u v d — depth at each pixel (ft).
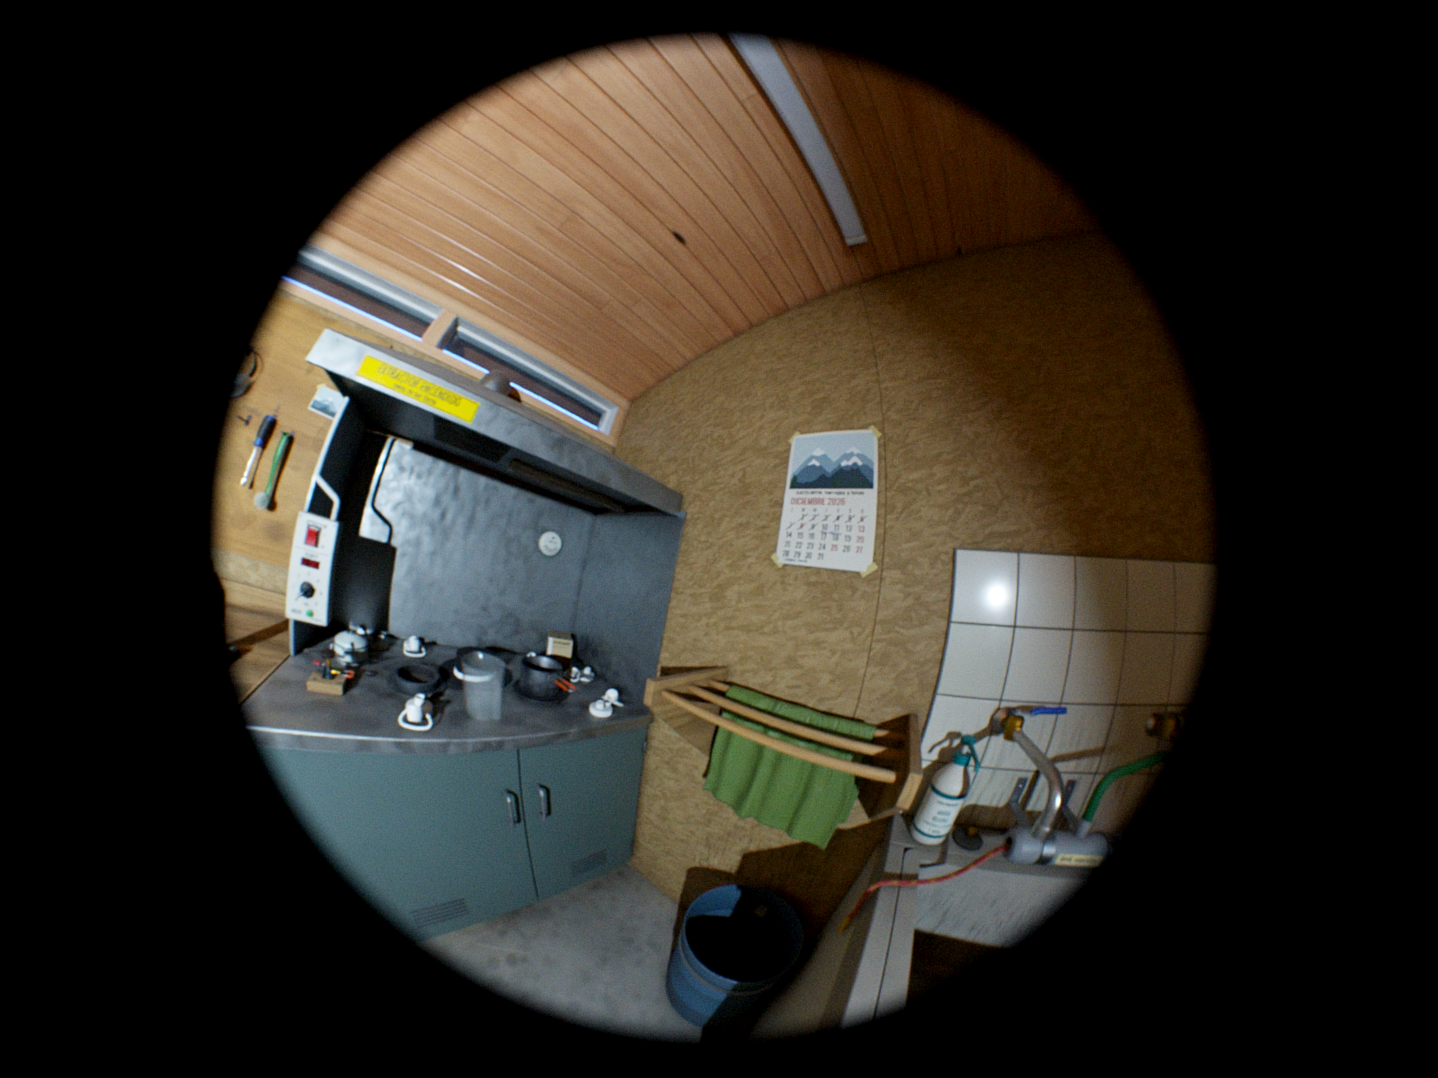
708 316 3.116
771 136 0.898
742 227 1.912
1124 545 0.665
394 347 1.514
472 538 2.772
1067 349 0.944
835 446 2.254
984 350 1.500
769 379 2.884
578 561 4.061
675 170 1.248
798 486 2.387
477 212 1.069
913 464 1.843
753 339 3.216
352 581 1.473
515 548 3.262
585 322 2.963
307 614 0.685
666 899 1.779
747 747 1.798
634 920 1.353
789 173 1.256
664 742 2.546
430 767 0.939
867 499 2.009
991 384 1.467
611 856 2.026
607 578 3.676
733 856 1.713
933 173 0.830
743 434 2.907
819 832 1.264
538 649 3.496
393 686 1.192
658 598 3.028
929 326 1.852
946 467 1.677
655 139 0.911
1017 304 1.226
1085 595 0.835
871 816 1.211
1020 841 0.385
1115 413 0.697
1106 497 0.792
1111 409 0.720
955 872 0.498
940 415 1.746
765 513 2.535
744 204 1.644
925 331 1.877
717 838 1.873
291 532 0.830
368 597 1.632
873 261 2.090
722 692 2.301
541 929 0.858
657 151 1.033
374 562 1.718
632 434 4.254
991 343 1.451
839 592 1.998
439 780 0.957
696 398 3.538
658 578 3.098
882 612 1.774
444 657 2.124
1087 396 0.870
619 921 1.289
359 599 1.533
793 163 1.145
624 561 3.531
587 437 4.051
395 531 1.940
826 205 1.542
